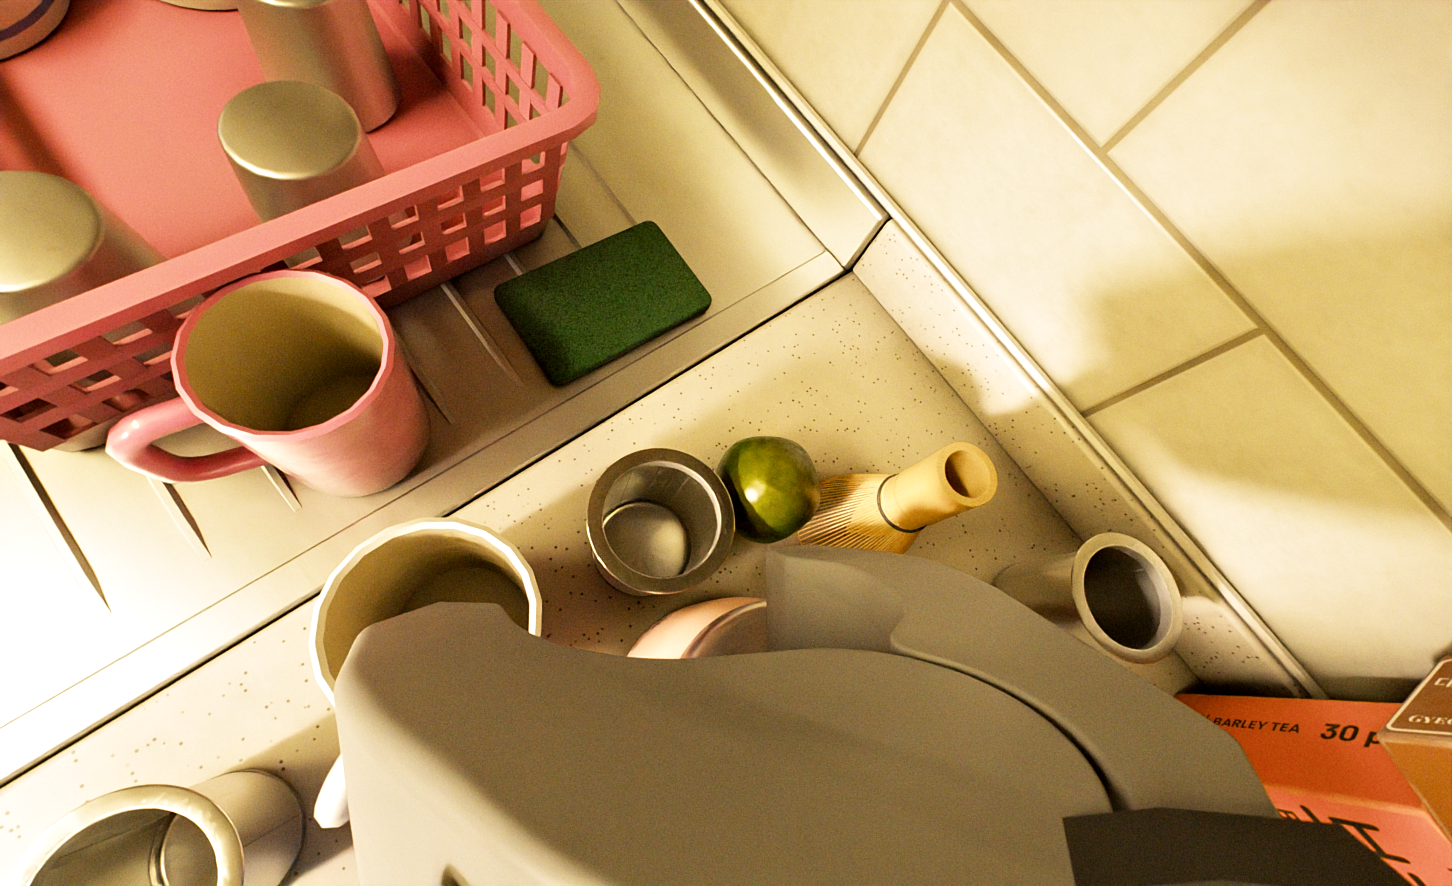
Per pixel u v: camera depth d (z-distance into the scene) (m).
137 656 0.255
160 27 0.350
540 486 0.315
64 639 0.253
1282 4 0.202
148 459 0.231
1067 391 0.341
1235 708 0.321
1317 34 0.199
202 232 0.318
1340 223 0.219
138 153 0.323
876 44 0.318
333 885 0.245
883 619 0.102
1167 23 0.226
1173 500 0.327
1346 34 0.194
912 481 0.258
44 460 0.272
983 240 0.331
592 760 0.058
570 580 0.304
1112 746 0.057
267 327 0.252
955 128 0.310
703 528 0.290
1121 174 0.264
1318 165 0.215
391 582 0.246
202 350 0.227
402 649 0.090
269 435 0.213
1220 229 0.247
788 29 0.355
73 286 0.232
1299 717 0.291
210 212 0.322
